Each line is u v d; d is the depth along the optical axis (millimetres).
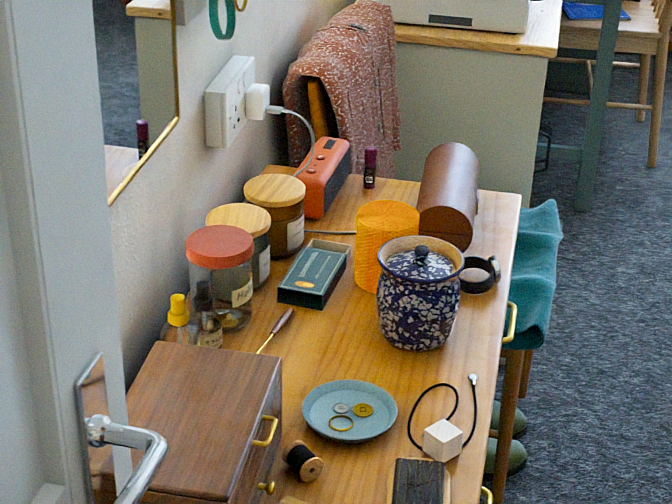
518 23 2265
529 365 2469
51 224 723
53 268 735
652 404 2534
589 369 2643
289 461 1181
